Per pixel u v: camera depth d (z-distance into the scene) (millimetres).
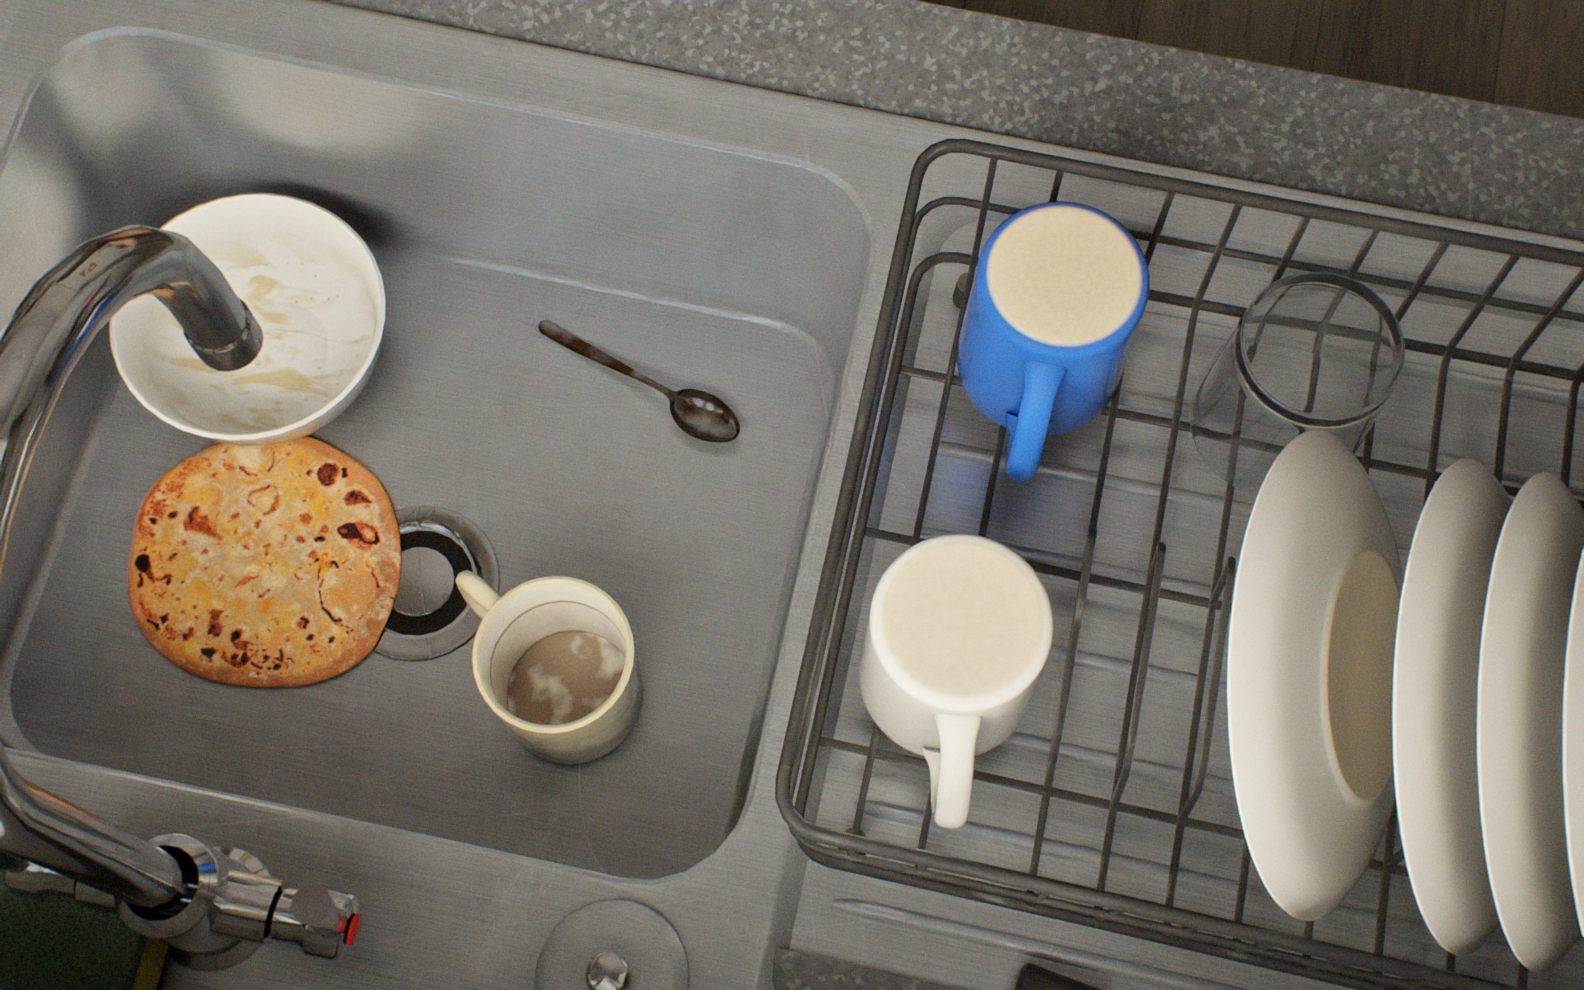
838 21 1043
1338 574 778
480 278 1180
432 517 1127
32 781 905
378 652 1100
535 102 1024
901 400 973
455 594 1113
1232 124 1023
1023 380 886
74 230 1089
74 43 1036
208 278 693
